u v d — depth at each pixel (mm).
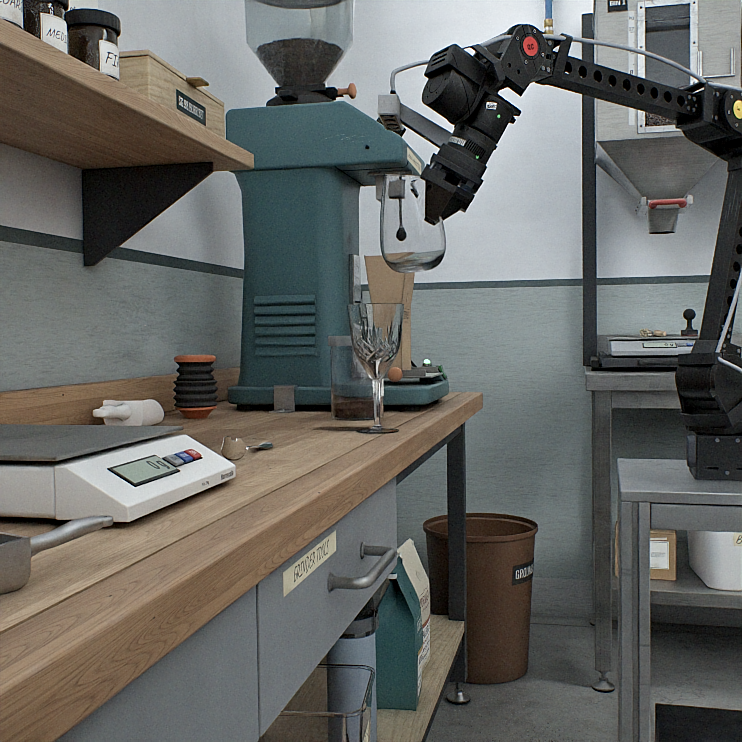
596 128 2260
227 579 598
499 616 2237
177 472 773
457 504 2119
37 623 450
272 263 1724
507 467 2795
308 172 1686
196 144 1275
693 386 1340
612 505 2728
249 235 1738
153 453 786
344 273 1733
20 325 1299
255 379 1727
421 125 1132
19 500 682
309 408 1742
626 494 1258
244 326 1746
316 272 1704
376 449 1109
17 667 390
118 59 1091
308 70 1749
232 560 607
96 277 1503
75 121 1129
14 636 431
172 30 1789
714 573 2155
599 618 2192
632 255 2683
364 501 1078
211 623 632
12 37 845
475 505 2824
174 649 574
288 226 1713
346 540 995
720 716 1466
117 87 1037
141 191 1430
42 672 393
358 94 2852
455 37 2774
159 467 758
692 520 1239
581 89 1214
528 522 2409
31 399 1285
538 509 2779
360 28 2841
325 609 912
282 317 1714
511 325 2773
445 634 2034
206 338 1944
